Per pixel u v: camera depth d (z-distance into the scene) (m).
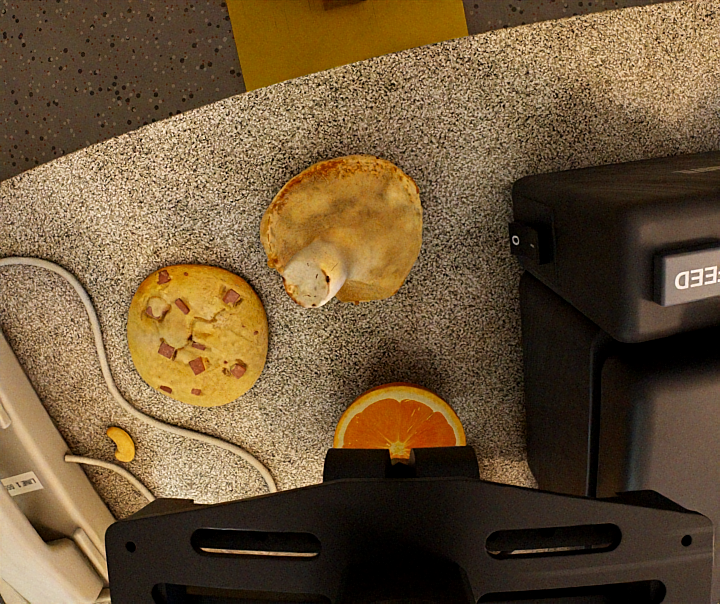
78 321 0.288
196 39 1.073
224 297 0.273
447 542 0.105
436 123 0.252
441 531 0.105
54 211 0.266
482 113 0.250
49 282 0.280
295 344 0.293
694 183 0.162
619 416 0.167
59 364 0.298
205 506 0.112
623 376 0.164
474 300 0.284
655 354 0.167
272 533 0.123
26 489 0.288
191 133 0.253
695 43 0.234
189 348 0.282
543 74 0.243
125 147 0.255
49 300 0.284
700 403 0.154
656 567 0.100
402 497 0.107
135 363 0.289
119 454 0.310
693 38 0.233
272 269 0.278
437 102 0.248
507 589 0.103
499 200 0.265
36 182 0.260
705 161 0.209
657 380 0.155
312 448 0.317
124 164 0.258
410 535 0.106
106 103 1.118
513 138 0.254
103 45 1.071
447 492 0.106
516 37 0.237
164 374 0.288
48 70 1.086
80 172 0.259
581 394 0.201
